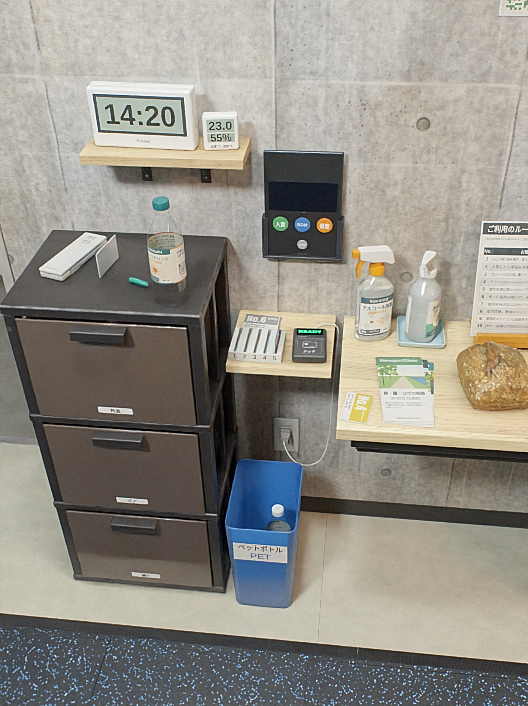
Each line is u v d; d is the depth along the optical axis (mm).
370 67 1468
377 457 2090
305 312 1828
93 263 1635
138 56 1507
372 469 2120
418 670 1850
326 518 2226
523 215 1614
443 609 1978
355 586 2039
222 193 1665
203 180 1648
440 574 2064
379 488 2162
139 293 1538
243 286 1804
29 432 2540
